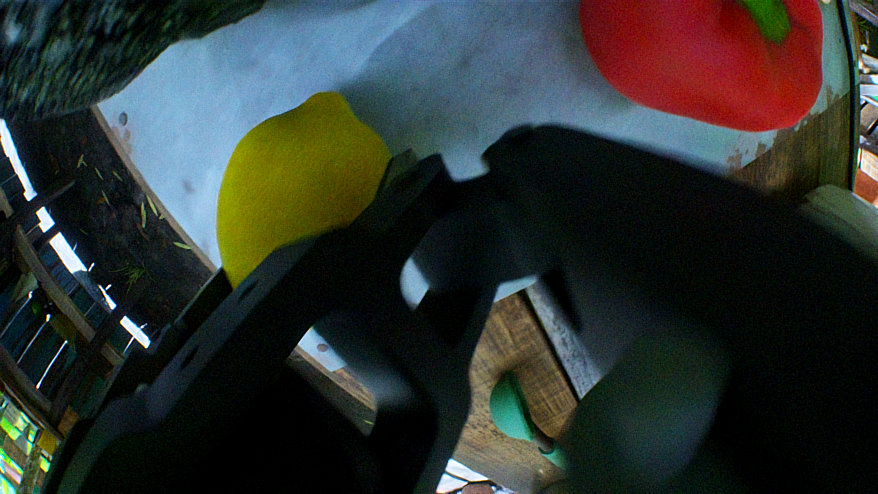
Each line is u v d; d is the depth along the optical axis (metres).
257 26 0.087
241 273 0.074
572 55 0.100
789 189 0.133
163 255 1.034
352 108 0.108
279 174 0.069
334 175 0.073
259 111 0.105
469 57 0.101
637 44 0.054
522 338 0.180
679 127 0.114
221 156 0.112
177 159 0.110
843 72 0.076
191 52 0.087
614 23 0.056
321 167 0.072
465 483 2.419
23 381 0.342
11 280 0.533
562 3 0.089
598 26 0.064
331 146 0.074
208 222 0.128
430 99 0.109
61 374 0.699
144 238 0.983
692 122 0.113
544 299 0.165
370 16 0.091
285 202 0.069
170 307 1.185
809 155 0.118
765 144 0.116
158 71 0.087
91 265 1.026
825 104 0.095
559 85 0.107
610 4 0.053
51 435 0.385
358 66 0.100
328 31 0.092
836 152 0.114
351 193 0.076
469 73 0.104
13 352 0.453
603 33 0.063
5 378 0.259
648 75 0.059
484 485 2.392
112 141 0.099
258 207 0.069
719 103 0.051
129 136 0.099
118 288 1.112
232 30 0.086
